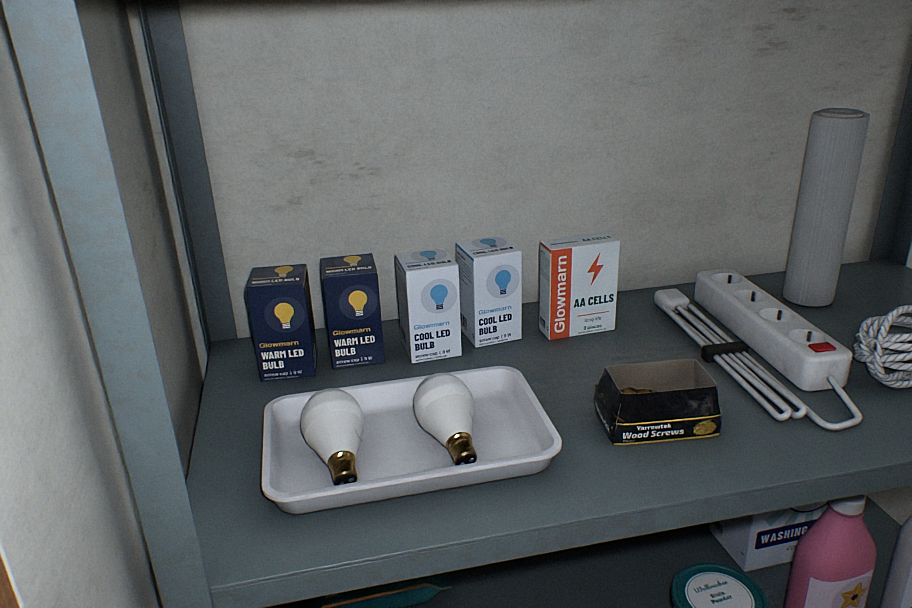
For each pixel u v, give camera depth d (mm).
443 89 901
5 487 371
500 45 895
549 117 944
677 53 948
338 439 675
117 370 482
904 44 1014
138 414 497
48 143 420
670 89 965
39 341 437
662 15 924
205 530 628
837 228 938
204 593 567
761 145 1027
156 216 816
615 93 951
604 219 1019
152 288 752
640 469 685
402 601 1036
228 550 606
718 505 655
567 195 993
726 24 947
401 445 723
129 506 580
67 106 415
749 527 1068
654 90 961
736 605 883
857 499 863
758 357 869
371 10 848
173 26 800
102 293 460
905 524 930
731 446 713
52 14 396
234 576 579
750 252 1094
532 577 1101
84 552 470
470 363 877
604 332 939
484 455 705
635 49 934
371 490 639
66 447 460
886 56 1015
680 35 940
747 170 1038
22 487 390
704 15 936
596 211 1012
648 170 1004
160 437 507
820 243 948
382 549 601
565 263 887
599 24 912
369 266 849
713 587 909
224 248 920
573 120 953
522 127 942
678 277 1083
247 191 898
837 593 892
